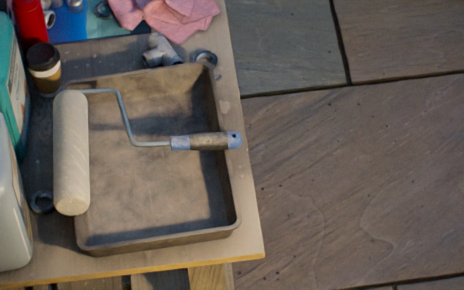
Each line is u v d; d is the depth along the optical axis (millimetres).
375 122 3364
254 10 3606
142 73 2400
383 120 3367
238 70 3481
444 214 3192
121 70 2482
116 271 2224
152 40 2479
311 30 3556
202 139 2270
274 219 3202
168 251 2242
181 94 2440
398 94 3416
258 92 3436
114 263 2231
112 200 2305
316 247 3152
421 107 3388
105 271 2223
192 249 2243
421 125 3353
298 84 3446
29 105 2411
